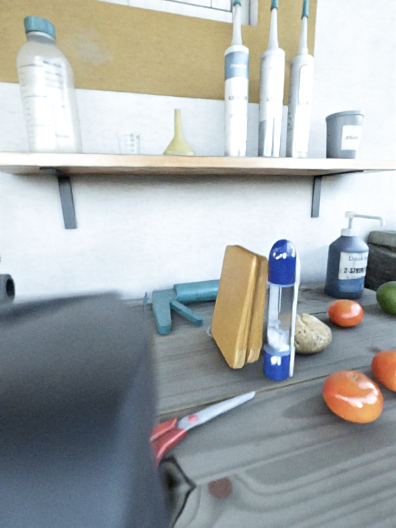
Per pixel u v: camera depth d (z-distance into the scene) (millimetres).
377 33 741
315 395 375
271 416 341
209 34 623
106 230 658
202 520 232
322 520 231
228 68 558
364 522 229
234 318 421
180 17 599
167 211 689
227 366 443
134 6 571
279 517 233
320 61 713
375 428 320
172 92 628
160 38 597
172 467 279
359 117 639
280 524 229
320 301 705
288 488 256
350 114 633
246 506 242
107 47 573
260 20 647
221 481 264
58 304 63
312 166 588
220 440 308
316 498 248
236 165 539
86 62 569
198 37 618
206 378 414
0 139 559
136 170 544
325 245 852
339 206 834
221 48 637
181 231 711
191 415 330
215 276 768
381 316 612
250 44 653
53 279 649
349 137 647
